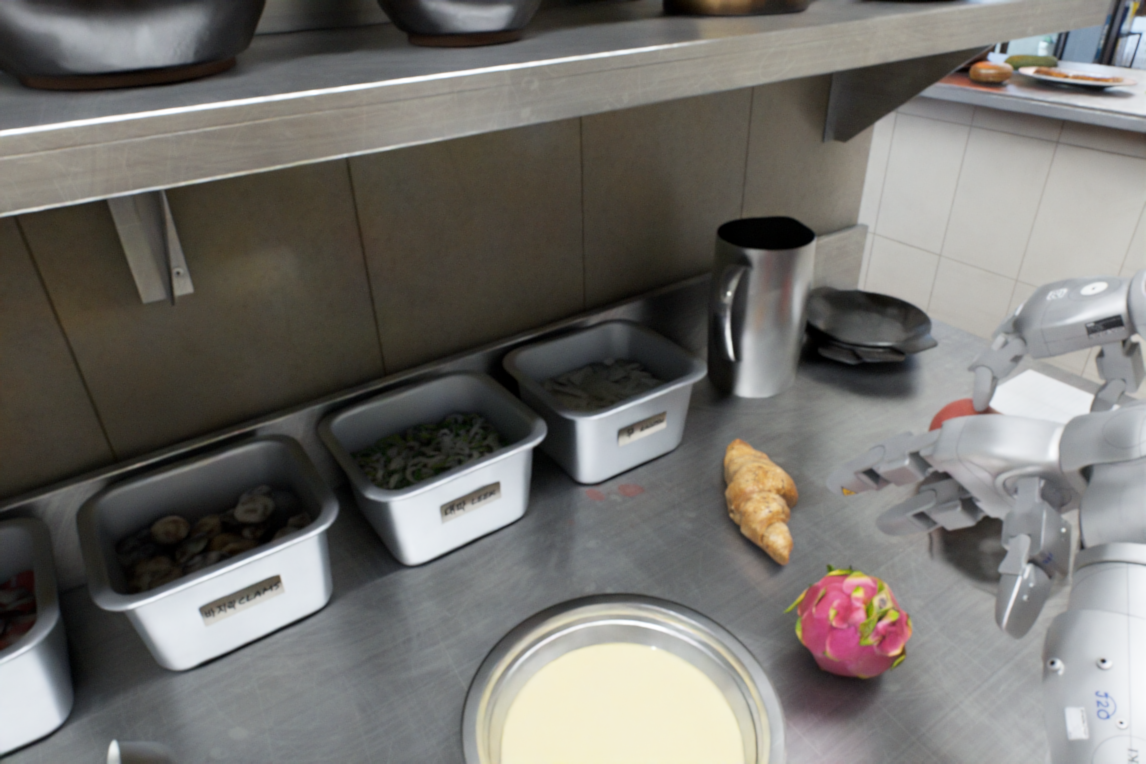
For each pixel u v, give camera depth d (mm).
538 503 756
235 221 645
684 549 696
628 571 674
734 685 511
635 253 917
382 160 694
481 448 732
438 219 751
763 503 687
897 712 550
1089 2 755
